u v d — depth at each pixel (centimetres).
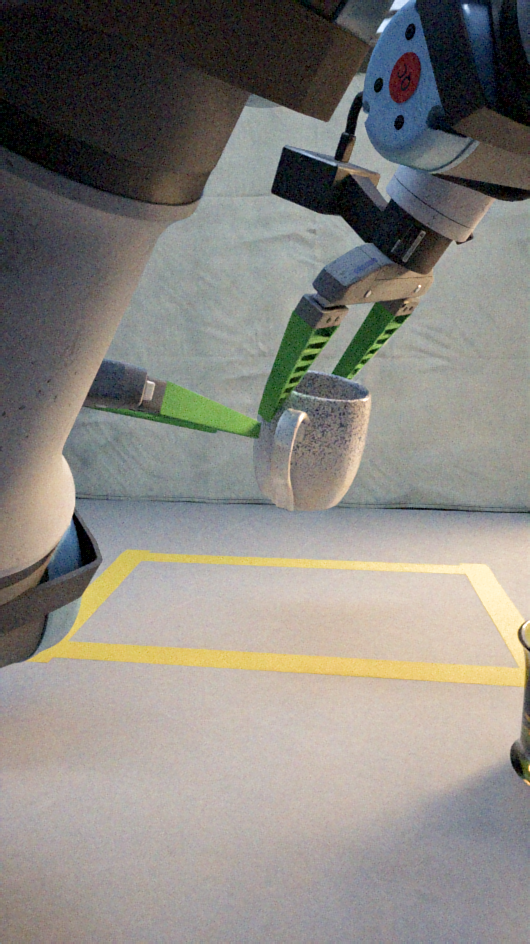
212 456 103.4
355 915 29.3
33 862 32.2
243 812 35.7
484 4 25.3
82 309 16.7
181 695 47.5
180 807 36.0
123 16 11.4
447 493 101.4
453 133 26.0
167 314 100.8
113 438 104.8
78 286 16.1
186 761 40.0
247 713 45.2
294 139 94.0
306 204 45.3
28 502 21.4
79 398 19.9
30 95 12.5
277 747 41.4
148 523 92.7
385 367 98.3
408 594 66.9
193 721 44.2
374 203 44.7
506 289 94.4
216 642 55.9
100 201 14.1
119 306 17.9
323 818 35.2
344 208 45.9
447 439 99.8
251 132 94.7
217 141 15.1
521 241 93.1
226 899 30.1
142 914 29.3
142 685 48.8
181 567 74.6
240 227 97.2
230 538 85.8
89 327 17.4
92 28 11.9
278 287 97.9
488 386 97.1
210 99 13.7
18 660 27.7
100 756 40.4
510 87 24.9
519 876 31.5
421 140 26.4
